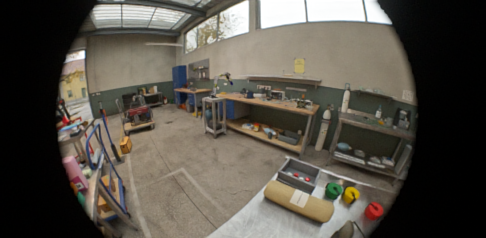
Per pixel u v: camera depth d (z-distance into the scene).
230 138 2.684
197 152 2.129
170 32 4.841
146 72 5.048
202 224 0.889
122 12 2.183
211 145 2.385
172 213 0.952
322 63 1.816
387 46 0.911
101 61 3.247
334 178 0.481
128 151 1.826
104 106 3.802
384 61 1.027
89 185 0.352
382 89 1.162
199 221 0.918
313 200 0.347
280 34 2.194
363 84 1.391
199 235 0.771
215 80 2.526
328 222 0.299
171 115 4.216
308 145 2.282
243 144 2.443
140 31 3.803
